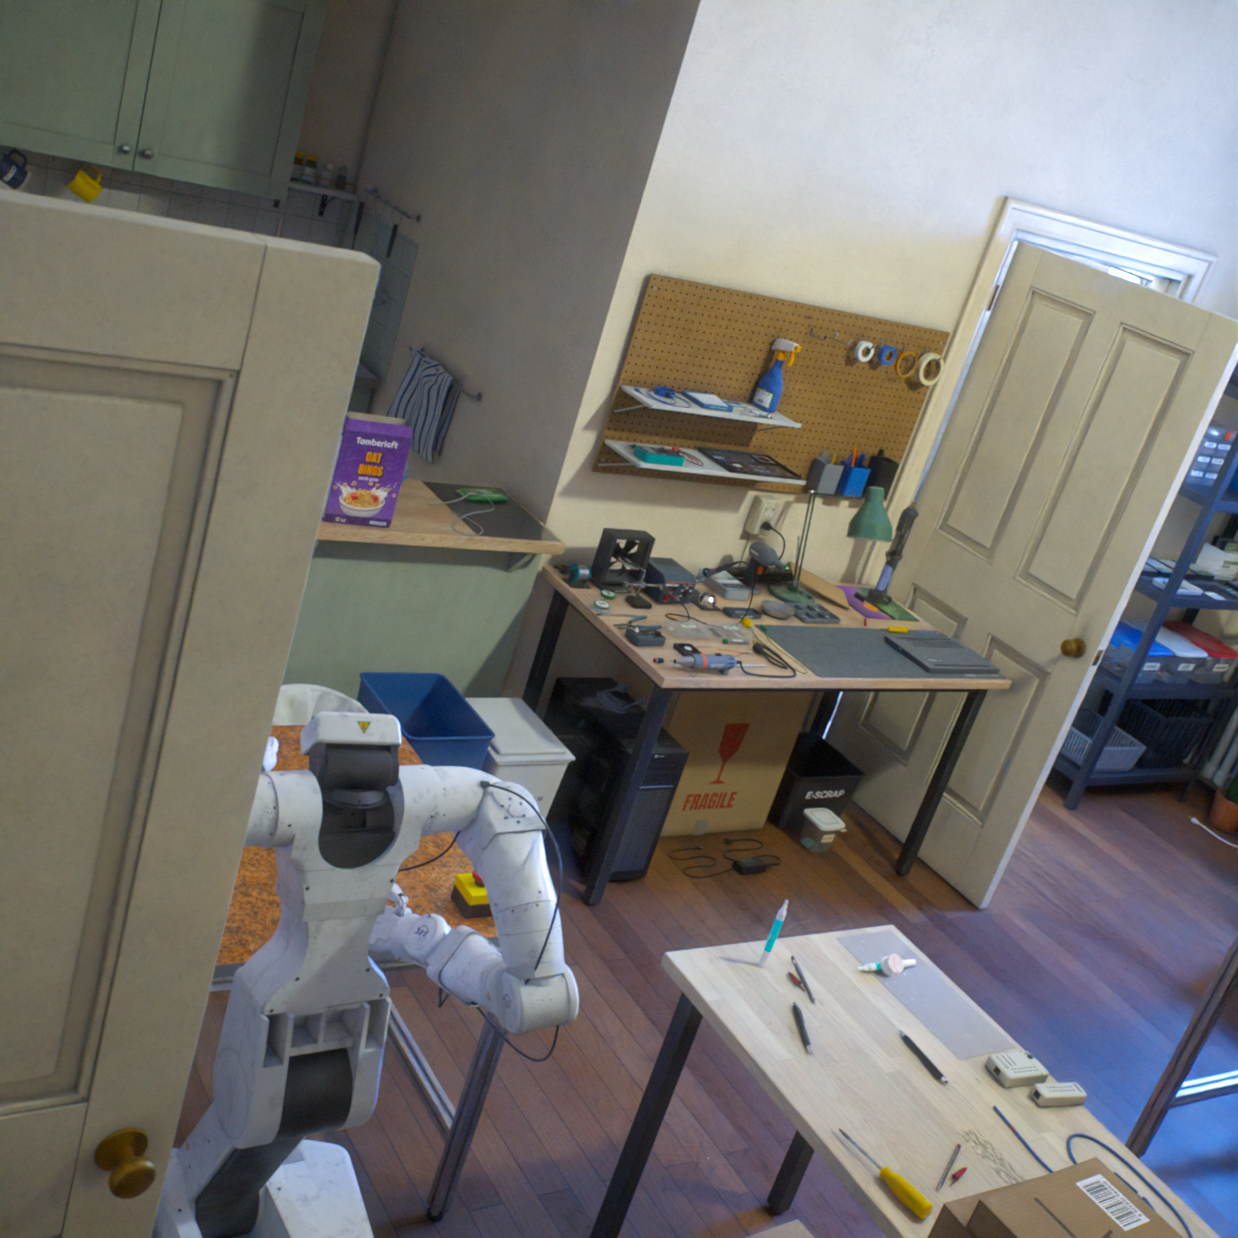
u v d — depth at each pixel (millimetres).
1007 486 4852
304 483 1450
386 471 3909
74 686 1427
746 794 4856
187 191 5347
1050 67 4583
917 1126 2546
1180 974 4889
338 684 4241
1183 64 4857
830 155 4322
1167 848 5804
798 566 4997
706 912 4406
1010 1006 4407
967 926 4778
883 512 4459
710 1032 3871
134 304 1282
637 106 4111
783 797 4995
